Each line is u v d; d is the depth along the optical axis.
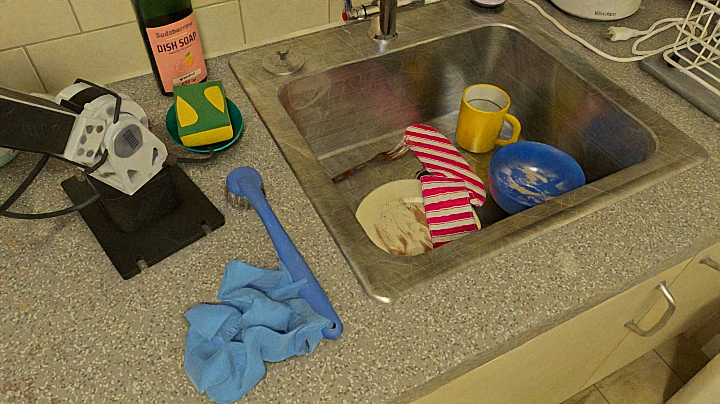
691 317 1.283
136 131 0.532
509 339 0.540
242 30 0.850
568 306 0.563
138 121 0.531
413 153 0.961
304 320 0.524
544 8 0.975
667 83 0.818
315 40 0.886
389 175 0.923
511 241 0.614
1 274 0.576
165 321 0.542
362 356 0.521
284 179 0.677
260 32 0.866
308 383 0.503
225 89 0.798
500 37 0.948
